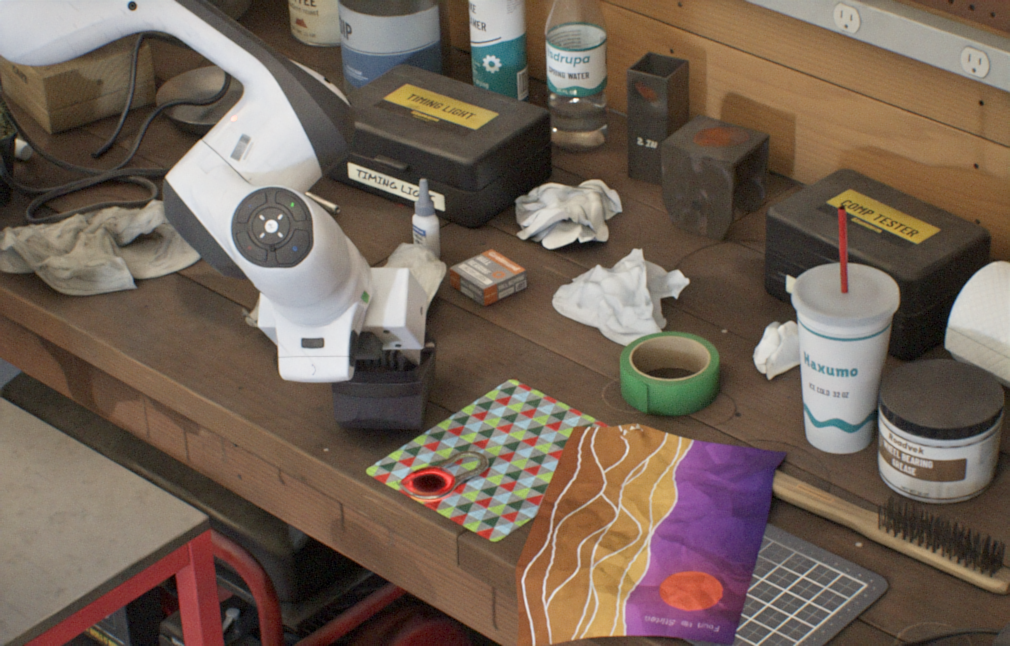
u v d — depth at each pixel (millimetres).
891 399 2399
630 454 2485
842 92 2817
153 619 3200
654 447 2491
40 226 2827
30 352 2854
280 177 2232
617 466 2474
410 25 3051
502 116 2898
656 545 2366
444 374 2621
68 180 2986
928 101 2738
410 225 2872
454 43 3232
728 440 2507
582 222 2823
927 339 2611
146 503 2622
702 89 2964
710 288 2740
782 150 2917
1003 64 2612
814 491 2407
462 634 3241
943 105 2727
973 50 2629
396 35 3054
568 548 2369
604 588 2315
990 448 2394
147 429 2748
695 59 2952
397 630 3162
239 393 2605
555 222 2837
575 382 2600
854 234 2627
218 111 3092
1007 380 2509
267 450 2558
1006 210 2727
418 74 2991
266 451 2560
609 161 2978
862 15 2714
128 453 3082
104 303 2758
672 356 2609
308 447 2522
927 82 2728
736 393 2574
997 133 2692
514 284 2740
